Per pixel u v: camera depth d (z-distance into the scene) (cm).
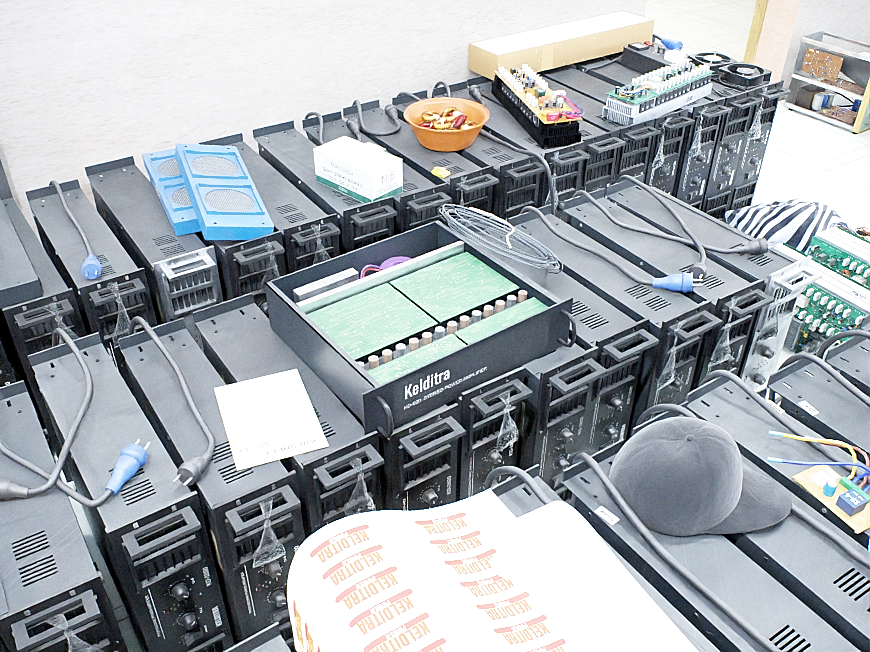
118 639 125.4
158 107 231.7
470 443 155.4
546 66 281.7
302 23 242.8
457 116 237.8
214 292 194.6
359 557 91.4
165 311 190.5
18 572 120.3
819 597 116.8
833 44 397.9
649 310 173.5
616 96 249.4
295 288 166.2
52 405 148.8
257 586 141.9
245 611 143.5
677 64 268.0
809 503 133.1
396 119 250.7
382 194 209.5
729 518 125.7
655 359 171.9
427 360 145.2
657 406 145.8
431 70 276.4
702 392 151.0
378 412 139.2
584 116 256.2
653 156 257.2
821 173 334.0
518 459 171.7
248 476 135.5
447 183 219.7
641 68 285.8
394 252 177.8
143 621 136.7
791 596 117.3
